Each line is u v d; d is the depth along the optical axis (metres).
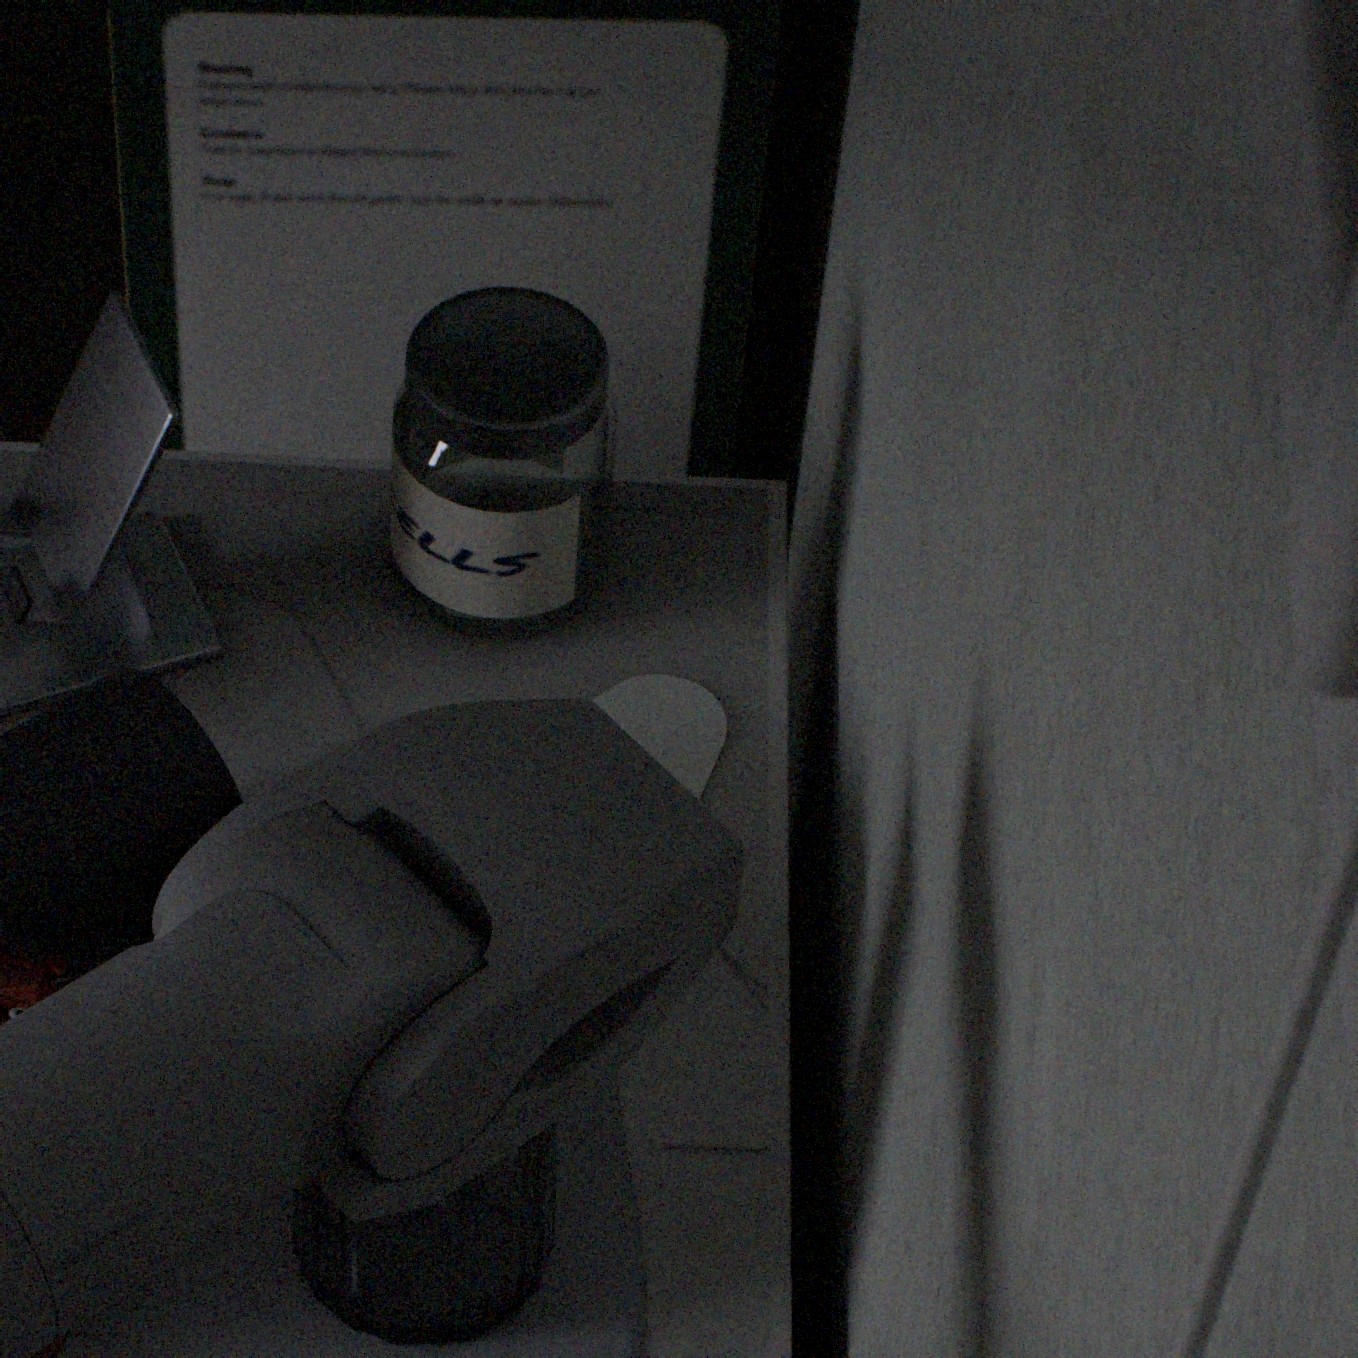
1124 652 0.740
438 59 1.428
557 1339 1.215
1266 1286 0.578
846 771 1.330
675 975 0.927
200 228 1.492
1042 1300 0.808
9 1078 0.844
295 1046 0.859
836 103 1.513
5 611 1.366
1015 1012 0.871
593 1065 0.920
